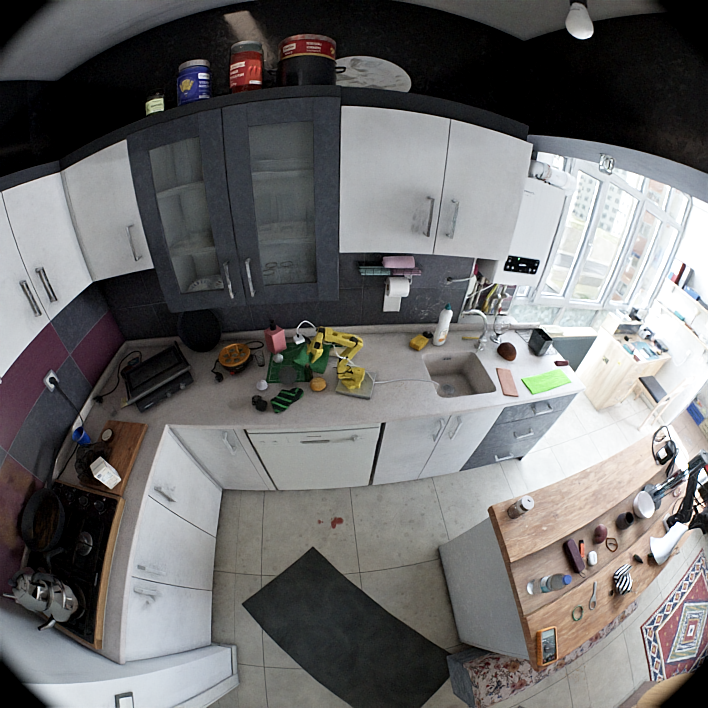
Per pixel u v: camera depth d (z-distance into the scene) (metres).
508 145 0.665
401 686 0.691
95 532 0.538
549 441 1.936
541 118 0.674
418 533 1.455
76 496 0.610
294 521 1.503
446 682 0.680
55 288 0.579
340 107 0.598
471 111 0.608
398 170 0.735
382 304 1.447
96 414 0.975
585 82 0.387
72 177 0.498
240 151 0.635
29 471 0.515
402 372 1.310
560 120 0.587
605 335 2.045
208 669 0.528
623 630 0.544
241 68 0.466
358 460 1.361
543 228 1.168
